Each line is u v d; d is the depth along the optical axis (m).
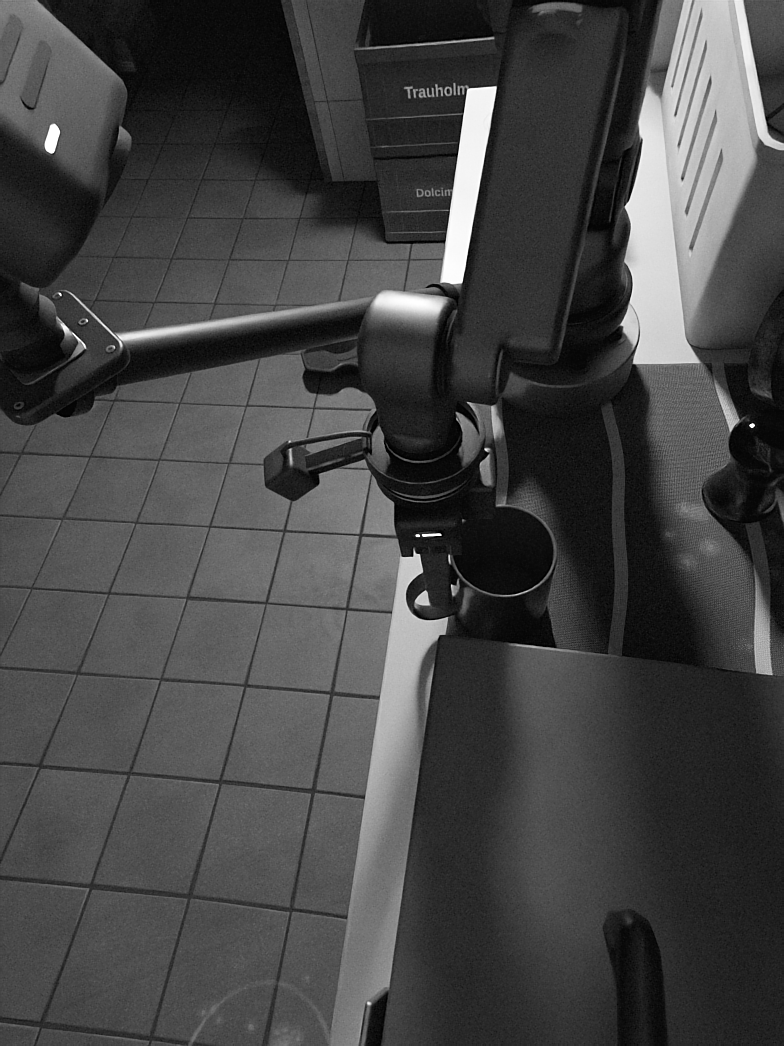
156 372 0.353
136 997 1.259
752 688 0.361
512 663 0.382
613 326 0.598
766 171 0.528
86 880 1.362
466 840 0.341
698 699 0.361
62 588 1.696
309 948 1.257
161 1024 1.235
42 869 1.383
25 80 0.213
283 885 1.310
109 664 1.580
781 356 0.558
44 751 1.499
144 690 1.538
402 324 0.286
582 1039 0.301
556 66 0.268
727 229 0.584
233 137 2.570
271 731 1.455
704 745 0.350
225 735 1.463
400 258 2.153
